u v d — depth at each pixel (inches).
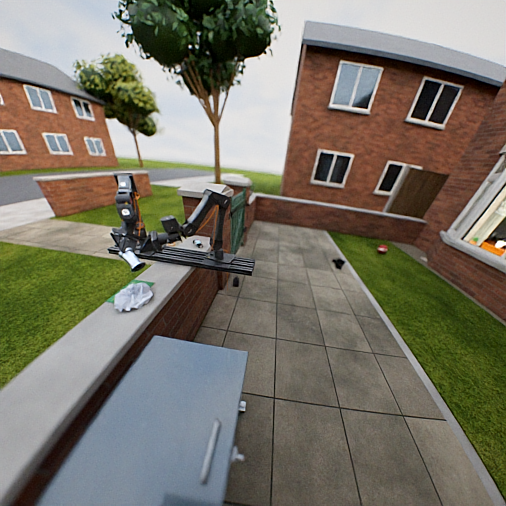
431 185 177.16
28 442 13.27
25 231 97.19
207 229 55.87
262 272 87.63
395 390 44.46
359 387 44.34
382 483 29.38
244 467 29.81
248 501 26.36
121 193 28.83
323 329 60.14
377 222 156.29
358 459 32.15
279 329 57.99
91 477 13.88
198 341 50.60
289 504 26.51
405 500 27.54
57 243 89.11
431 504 27.08
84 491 13.09
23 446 12.98
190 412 19.27
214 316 59.49
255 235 132.17
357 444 34.18
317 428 36.00
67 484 13.19
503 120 96.69
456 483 29.46
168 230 29.28
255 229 144.47
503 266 78.44
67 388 17.31
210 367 23.95
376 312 71.16
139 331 25.35
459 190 124.13
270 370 45.81
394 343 58.11
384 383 45.84
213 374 23.20
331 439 34.58
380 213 151.17
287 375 45.17
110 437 16.42
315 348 53.20
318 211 156.94
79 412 17.63
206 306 58.98
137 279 34.38
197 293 48.86
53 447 14.98
